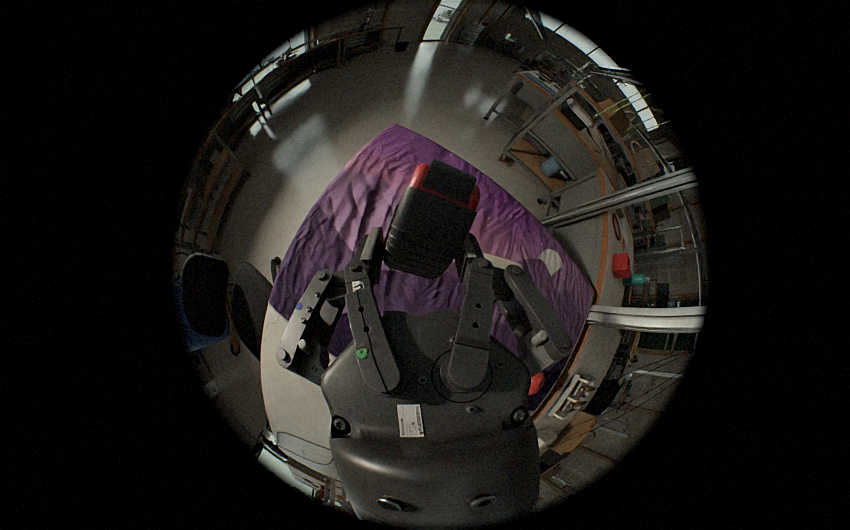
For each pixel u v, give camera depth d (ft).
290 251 0.736
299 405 0.601
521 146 3.958
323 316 0.259
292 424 0.480
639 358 4.445
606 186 1.950
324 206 0.811
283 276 0.714
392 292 0.895
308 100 2.620
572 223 2.734
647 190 0.698
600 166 2.149
